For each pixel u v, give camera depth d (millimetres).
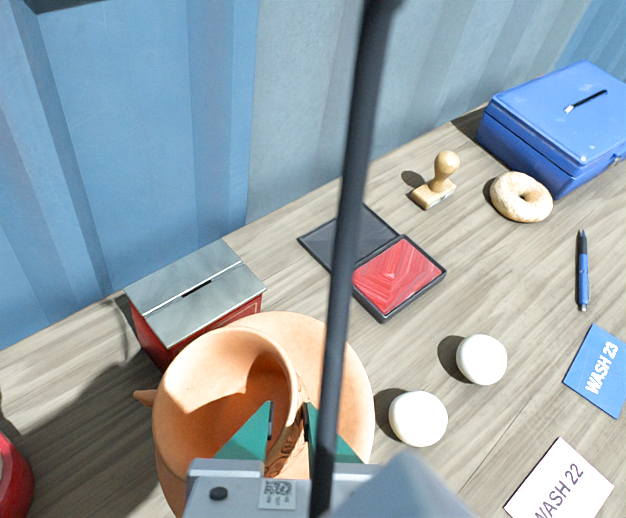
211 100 487
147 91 447
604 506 473
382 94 710
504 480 475
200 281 457
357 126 82
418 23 654
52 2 348
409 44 672
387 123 775
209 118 503
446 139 789
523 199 727
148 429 459
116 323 519
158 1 398
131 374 488
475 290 611
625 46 1351
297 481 180
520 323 590
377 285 578
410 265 603
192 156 539
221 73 466
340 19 552
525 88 756
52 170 408
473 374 505
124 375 486
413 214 677
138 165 497
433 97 774
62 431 447
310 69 574
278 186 690
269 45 509
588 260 669
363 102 79
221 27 432
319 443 105
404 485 58
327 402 104
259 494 170
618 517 469
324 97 626
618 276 659
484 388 532
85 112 420
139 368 493
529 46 937
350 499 65
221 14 423
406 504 55
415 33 665
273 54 521
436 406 466
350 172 87
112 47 398
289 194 723
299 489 174
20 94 351
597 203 744
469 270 630
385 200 686
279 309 556
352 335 549
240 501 165
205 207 600
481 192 723
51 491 418
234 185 580
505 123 735
